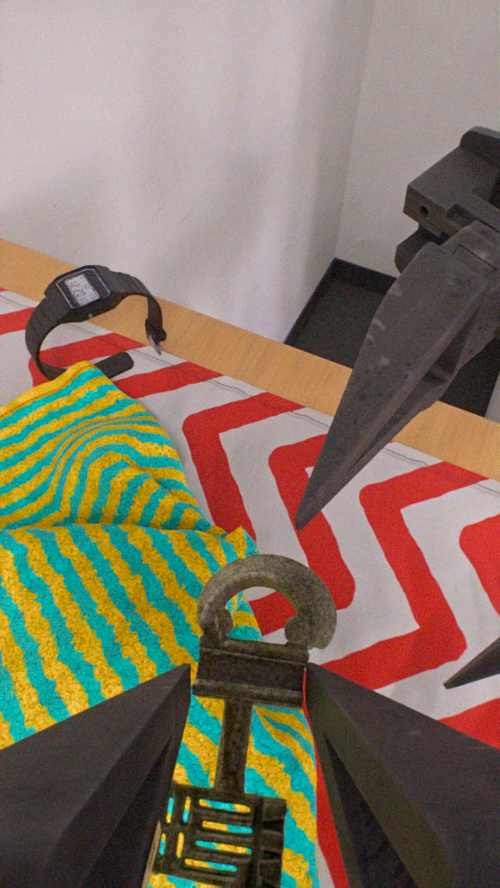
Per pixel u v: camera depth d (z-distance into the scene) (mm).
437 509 320
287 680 135
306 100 995
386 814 80
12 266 419
